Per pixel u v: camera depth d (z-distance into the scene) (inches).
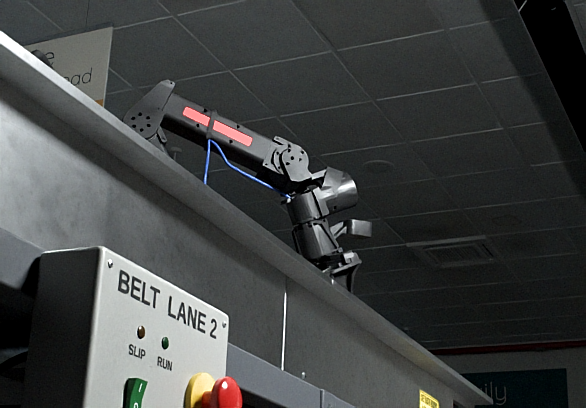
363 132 250.37
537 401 419.41
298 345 50.00
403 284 362.91
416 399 65.24
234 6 200.60
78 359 28.80
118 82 231.71
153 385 31.39
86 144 35.92
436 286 363.69
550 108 234.66
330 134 252.18
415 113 239.79
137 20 206.94
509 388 425.90
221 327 35.69
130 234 37.77
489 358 434.20
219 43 213.91
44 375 29.10
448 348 443.10
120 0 200.37
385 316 402.13
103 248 29.91
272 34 209.69
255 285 46.54
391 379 61.46
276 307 48.26
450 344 439.41
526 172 268.82
